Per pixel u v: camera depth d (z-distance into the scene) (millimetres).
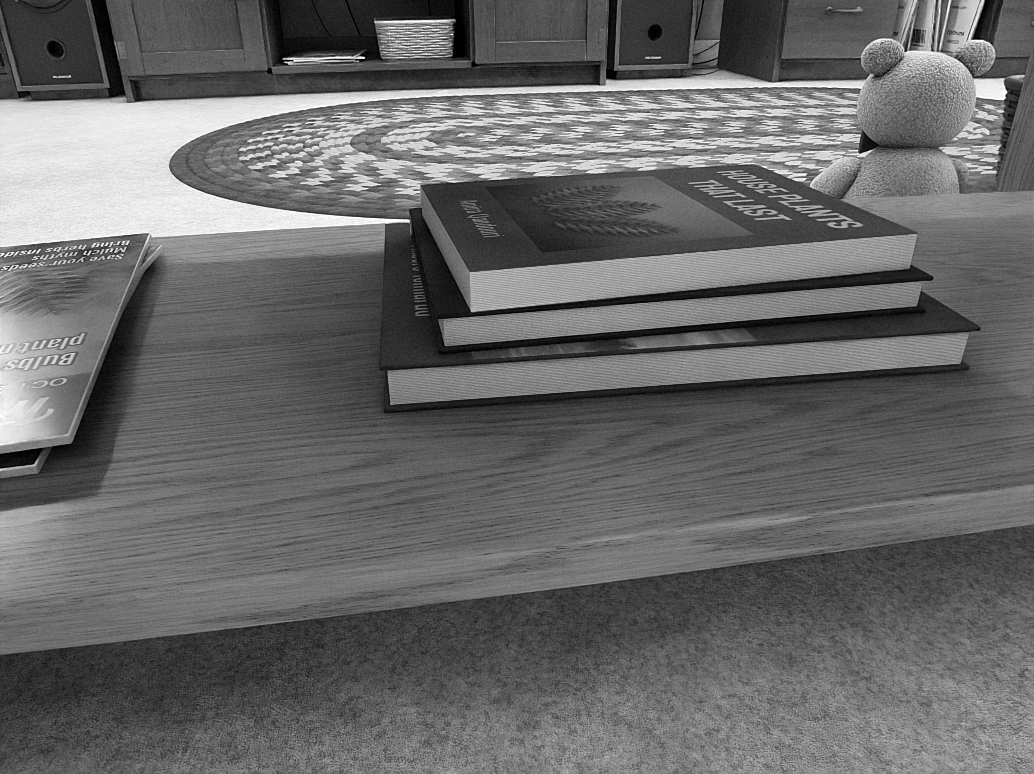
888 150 813
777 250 338
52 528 257
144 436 309
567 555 251
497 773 327
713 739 341
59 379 327
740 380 343
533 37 2247
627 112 1860
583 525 258
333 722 351
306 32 2584
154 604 232
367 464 291
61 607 228
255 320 413
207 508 267
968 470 283
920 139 790
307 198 1159
